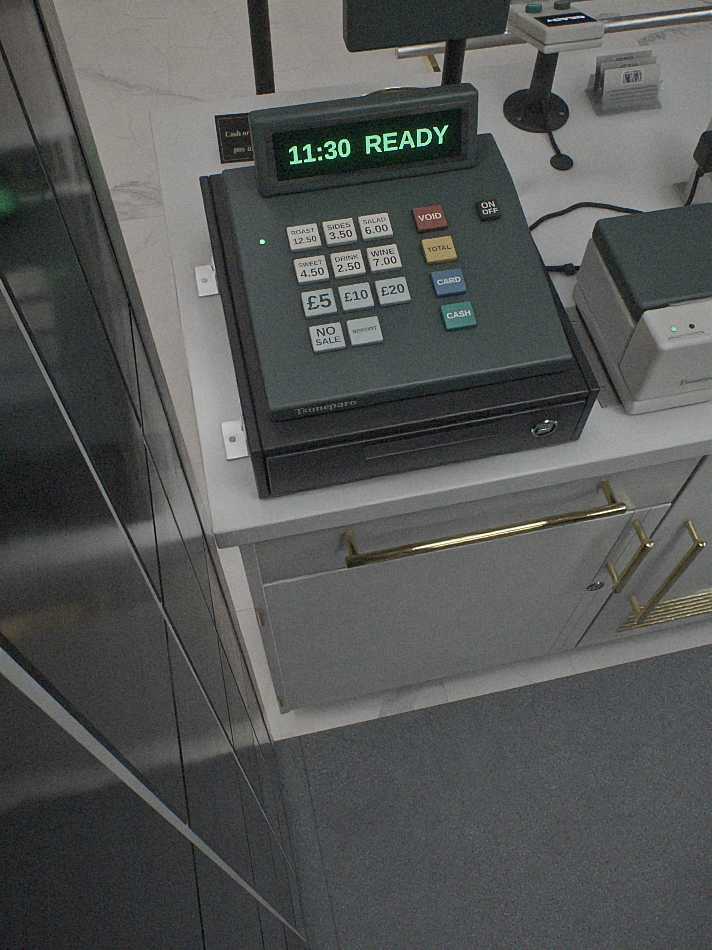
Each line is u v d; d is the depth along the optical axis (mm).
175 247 1105
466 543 1009
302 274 875
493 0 859
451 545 1007
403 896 1539
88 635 244
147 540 405
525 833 1595
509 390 874
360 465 894
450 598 1280
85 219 395
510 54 2786
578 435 948
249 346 898
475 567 1197
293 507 916
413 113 889
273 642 1271
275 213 909
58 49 397
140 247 2333
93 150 464
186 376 2116
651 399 958
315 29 2841
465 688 1732
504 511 1064
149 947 246
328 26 2850
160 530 463
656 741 1683
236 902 491
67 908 177
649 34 2852
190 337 1030
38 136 312
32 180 285
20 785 163
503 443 921
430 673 1593
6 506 187
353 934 1508
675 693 1732
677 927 1519
